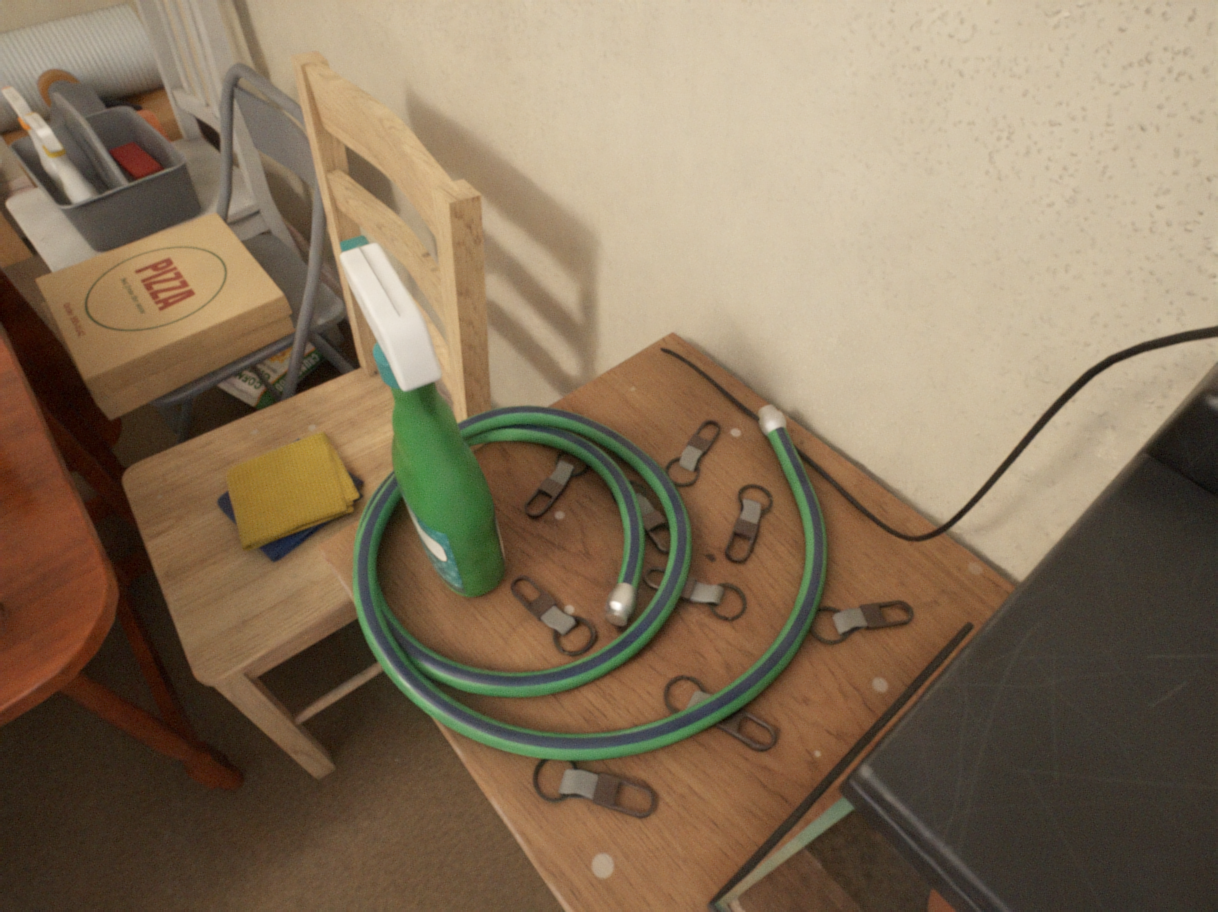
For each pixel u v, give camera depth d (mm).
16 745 1251
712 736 490
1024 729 179
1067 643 193
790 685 513
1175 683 186
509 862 1140
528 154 832
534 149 816
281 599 934
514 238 970
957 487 585
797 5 474
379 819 1179
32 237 1448
